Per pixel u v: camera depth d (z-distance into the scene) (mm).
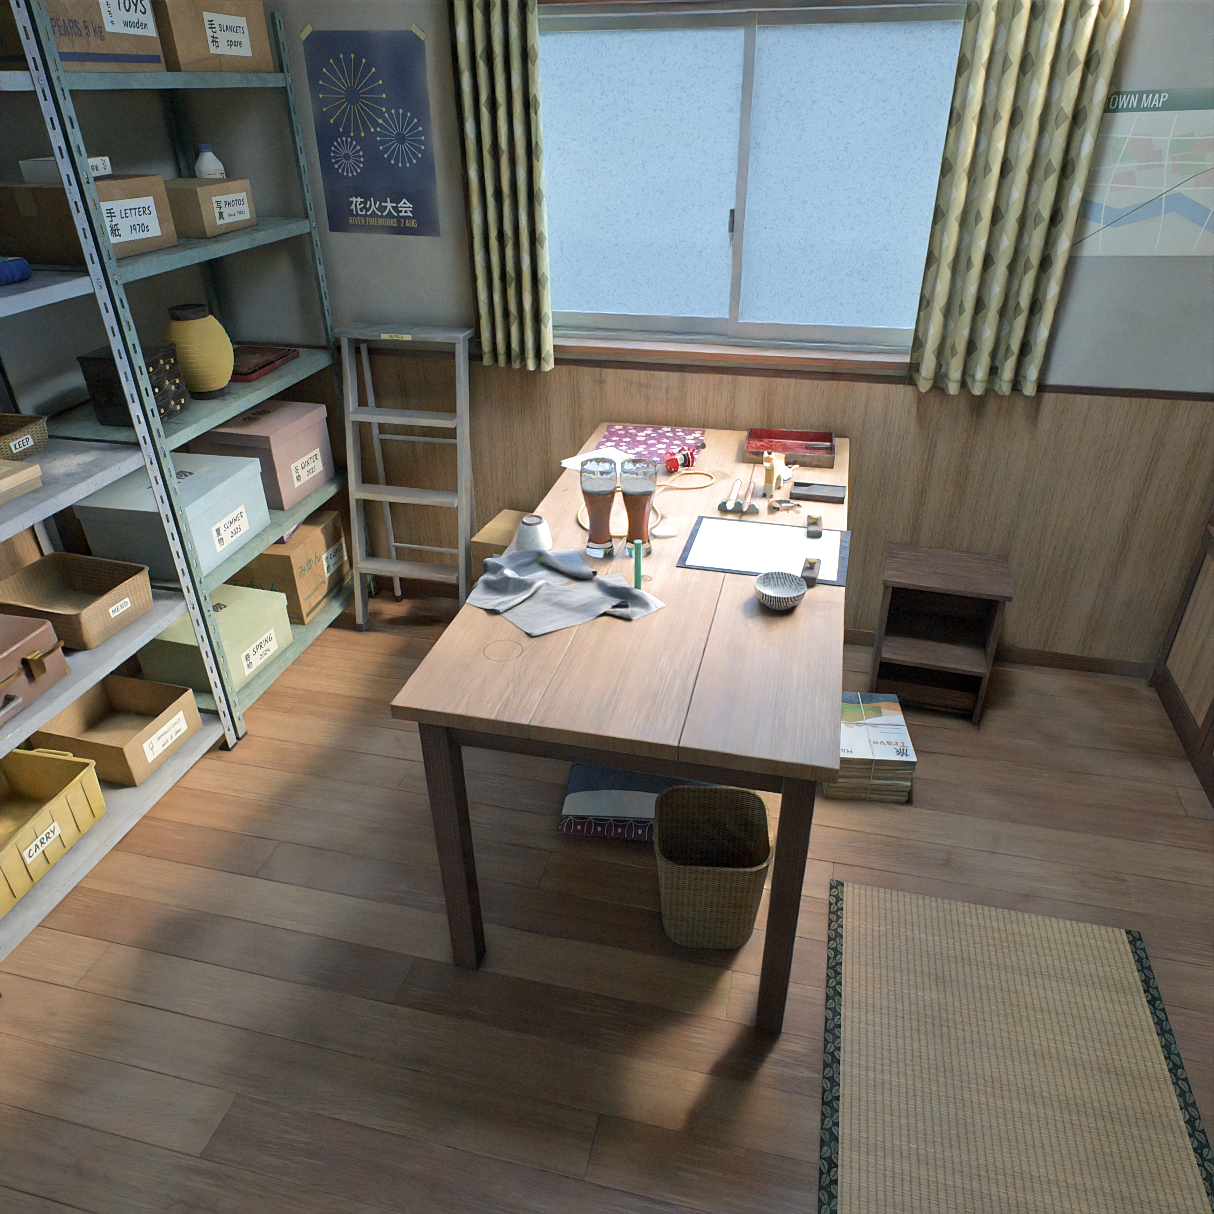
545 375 2756
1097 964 1889
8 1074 1712
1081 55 1995
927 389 2422
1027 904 2033
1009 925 1979
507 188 2432
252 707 2715
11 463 1883
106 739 2424
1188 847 2177
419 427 2951
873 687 2649
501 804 2336
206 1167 1561
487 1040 1761
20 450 2021
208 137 2636
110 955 1944
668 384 2677
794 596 1733
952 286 2348
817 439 2562
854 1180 1525
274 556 2813
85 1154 1582
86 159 1833
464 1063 1720
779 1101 1649
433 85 2419
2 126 2087
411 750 2530
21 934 1895
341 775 2442
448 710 1501
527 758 2494
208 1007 1832
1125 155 2132
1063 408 2448
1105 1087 1660
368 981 1880
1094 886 2076
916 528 2719
